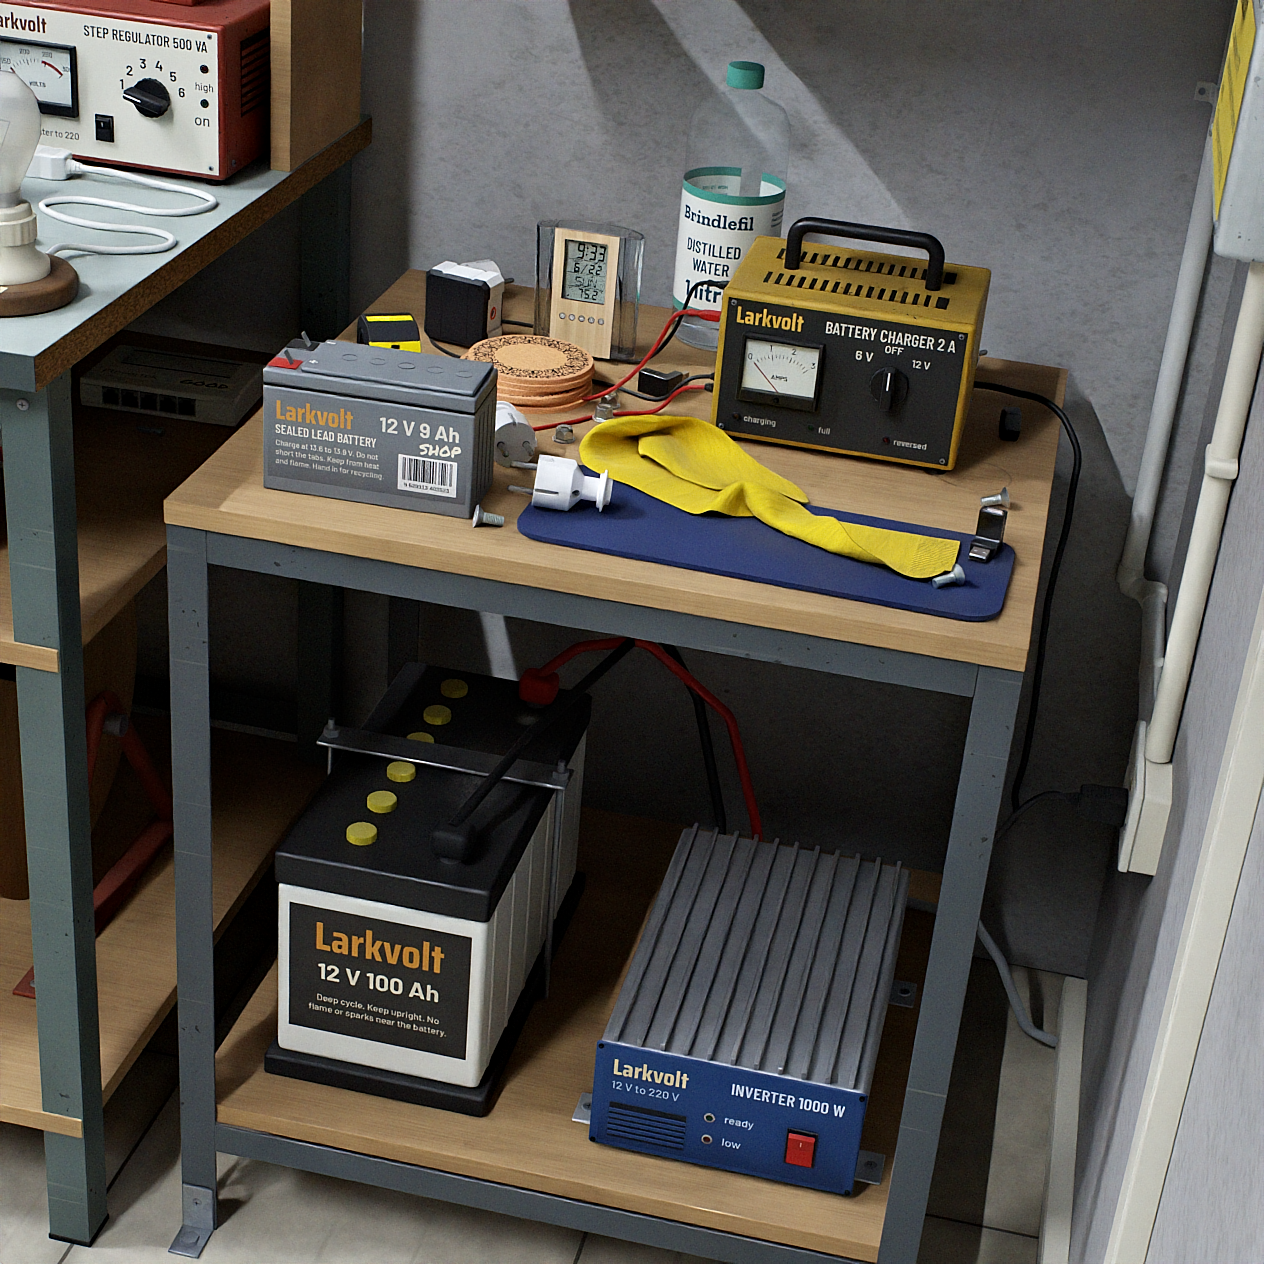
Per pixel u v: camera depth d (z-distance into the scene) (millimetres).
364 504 1534
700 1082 1701
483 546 1491
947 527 1585
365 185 2025
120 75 1728
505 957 1792
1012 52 1851
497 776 1748
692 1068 1697
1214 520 1565
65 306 1489
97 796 2035
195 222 1673
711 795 2035
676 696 2196
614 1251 1838
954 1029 1575
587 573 1470
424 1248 1822
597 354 1816
